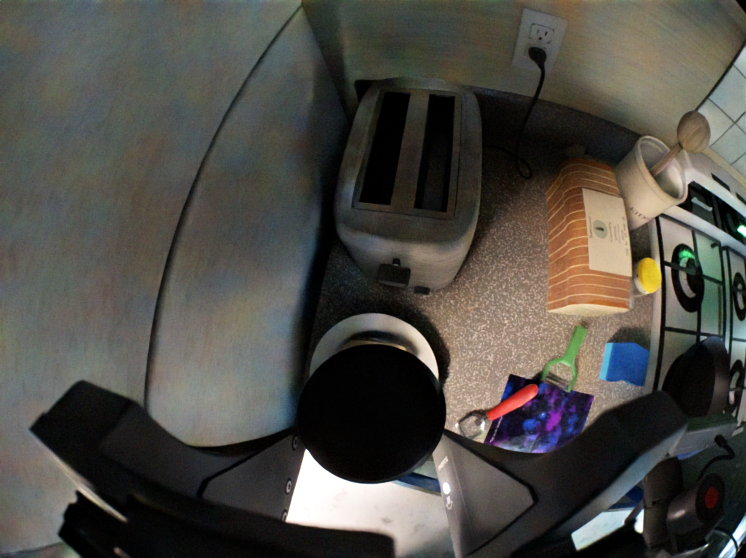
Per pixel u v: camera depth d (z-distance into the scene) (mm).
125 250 149
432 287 395
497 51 303
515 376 378
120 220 140
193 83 165
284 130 317
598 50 214
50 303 92
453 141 271
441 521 337
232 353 294
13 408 53
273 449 83
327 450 101
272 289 367
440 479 103
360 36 335
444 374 402
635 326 344
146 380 178
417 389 111
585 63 249
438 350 412
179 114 164
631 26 139
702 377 262
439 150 349
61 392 95
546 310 389
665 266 375
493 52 307
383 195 350
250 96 238
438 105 308
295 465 104
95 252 124
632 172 279
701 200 259
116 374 144
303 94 336
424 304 430
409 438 105
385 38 333
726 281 302
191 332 227
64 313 103
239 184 262
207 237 233
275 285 373
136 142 136
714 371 250
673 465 125
